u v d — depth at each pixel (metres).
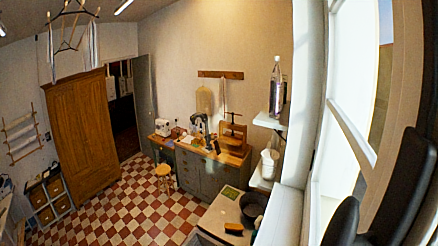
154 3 2.438
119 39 3.030
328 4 0.366
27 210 1.138
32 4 0.568
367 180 0.126
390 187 0.051
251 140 2.506
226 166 2.203
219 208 1.440
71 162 1.947
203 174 2.510
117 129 5.425
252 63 2.184
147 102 3.455
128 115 5.856
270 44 1.968
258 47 2.071
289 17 1.716
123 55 3.234
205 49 2.537
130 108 5.905
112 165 2.846
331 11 0.359
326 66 0.459
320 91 0.549
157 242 1.971
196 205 2.690
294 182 0.709
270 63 2.042
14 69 0.839
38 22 0.947
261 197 1.434
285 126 0.724
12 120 0.915
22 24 0.639
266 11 1.858
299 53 0.561
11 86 0.826
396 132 0.063
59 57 1.771
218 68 2.502
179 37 2.761
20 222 0.848
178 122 3.322
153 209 2.530
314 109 0.582
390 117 0.082
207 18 2.360
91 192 2.360
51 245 1.196
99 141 2.517
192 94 2.925
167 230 2.185
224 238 1.152
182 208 2.614
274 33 1.893
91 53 0.884
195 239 1.185
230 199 1.539
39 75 1.415
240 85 2.376
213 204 1.486
